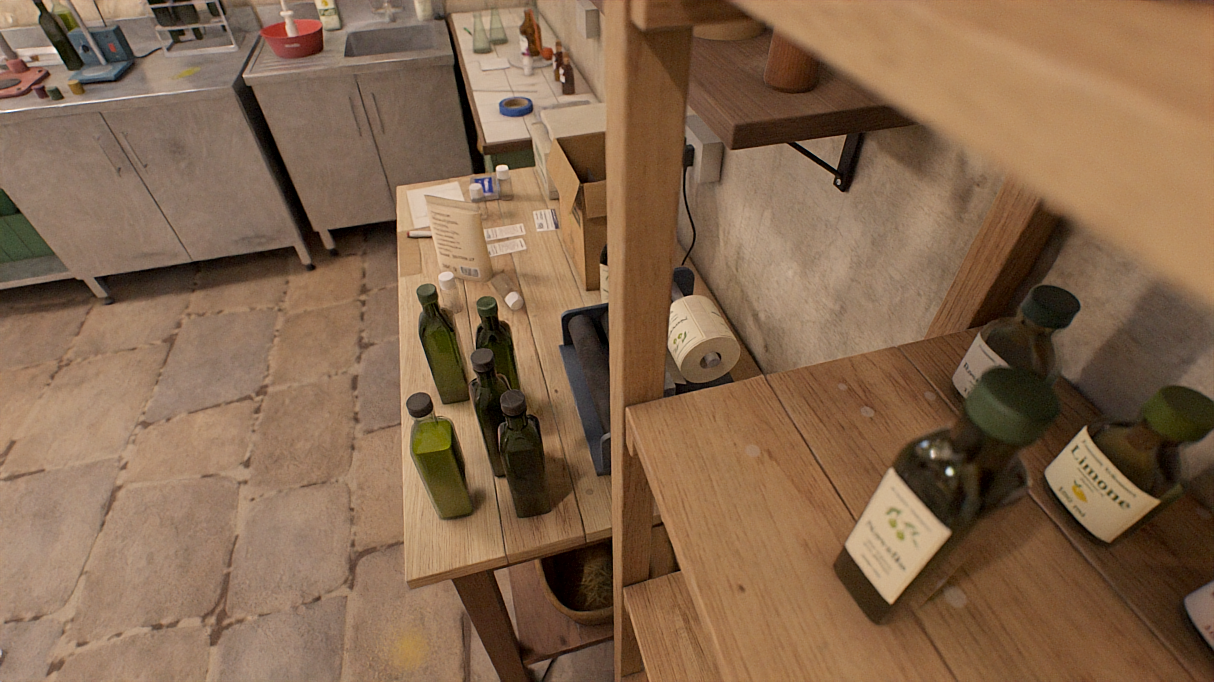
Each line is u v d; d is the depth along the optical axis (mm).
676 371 1028
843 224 804
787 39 561
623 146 338
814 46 150
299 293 2662
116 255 2441
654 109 327
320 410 2160
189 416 2147
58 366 2341
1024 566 396
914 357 541
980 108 106
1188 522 418
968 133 110
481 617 1101
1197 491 437
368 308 2580
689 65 315
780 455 464
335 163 2529
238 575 1710
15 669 1527
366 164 2569
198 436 2079
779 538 413
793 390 513
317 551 1763
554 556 1506
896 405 500
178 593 1672
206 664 1537
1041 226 496
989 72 103
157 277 2760
